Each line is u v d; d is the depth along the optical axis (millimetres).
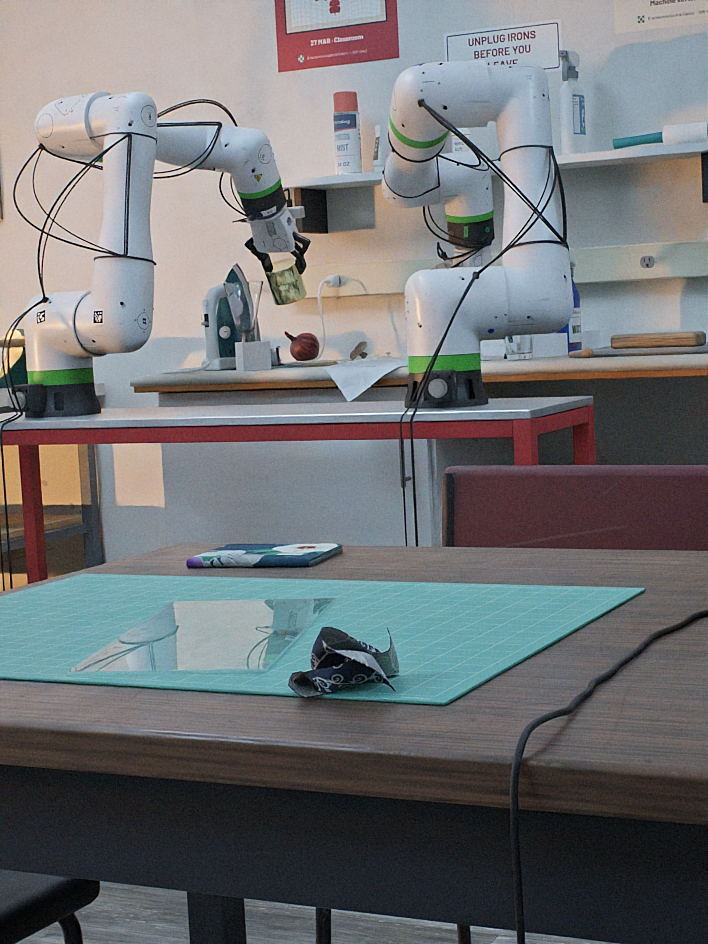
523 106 3245
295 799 1141
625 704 1133
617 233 4087
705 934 1026
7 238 4862
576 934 1063
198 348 4627
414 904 1110
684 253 3982
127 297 3425
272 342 4526
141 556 1964
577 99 3977
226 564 1840
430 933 2856
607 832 1047
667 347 3596
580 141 3990
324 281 4324
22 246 4843
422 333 3173
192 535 4025
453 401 3163
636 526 2208
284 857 1150
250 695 1218
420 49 4256
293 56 4409
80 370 3555
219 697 1216
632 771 984
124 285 3424
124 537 4797
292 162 4444
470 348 3180
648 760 994
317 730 1106
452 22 4212
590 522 2237
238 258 4544
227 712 1169
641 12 4005
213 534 4000
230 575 1786
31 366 3555
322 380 3775
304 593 1629
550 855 1065
